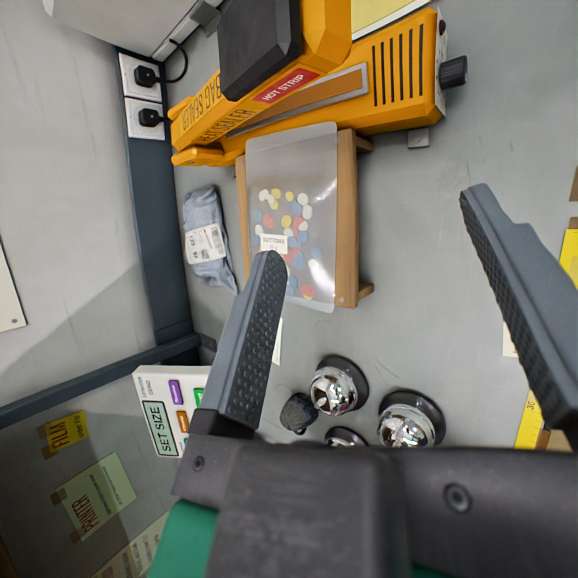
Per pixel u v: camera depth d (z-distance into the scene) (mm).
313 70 186
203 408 107
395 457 55
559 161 212
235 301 142
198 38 484
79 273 547
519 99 219
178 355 718
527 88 215
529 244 79
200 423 101
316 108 294
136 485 689
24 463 503
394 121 254
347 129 274
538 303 67
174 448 554
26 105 444
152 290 645
